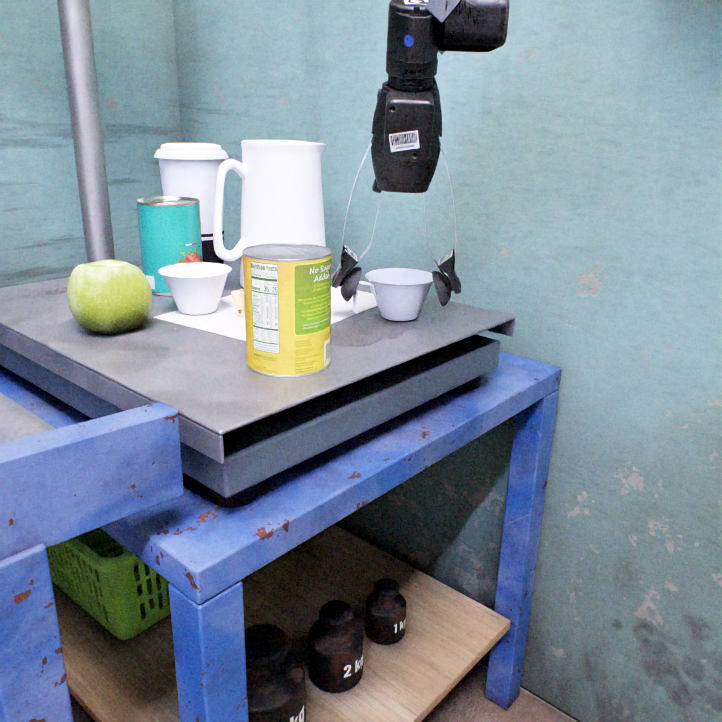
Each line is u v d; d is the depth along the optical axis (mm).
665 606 863
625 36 735
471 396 759
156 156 864
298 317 555
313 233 824
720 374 753
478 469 1013
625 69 743
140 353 619
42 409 699
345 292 716
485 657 1094
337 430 586
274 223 802
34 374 697
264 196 795
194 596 468
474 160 894
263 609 969
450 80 890
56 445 400
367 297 828
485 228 907
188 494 550
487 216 901
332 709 809
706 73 693
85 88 866
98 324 647
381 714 804
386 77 956
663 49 714
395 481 621
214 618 482
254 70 1129
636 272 788
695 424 784
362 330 702
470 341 772
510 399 764
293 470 591
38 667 421
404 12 545
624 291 802
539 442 861
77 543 861
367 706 814
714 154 705
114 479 435
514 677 999
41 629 416
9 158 1083
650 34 719
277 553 518
